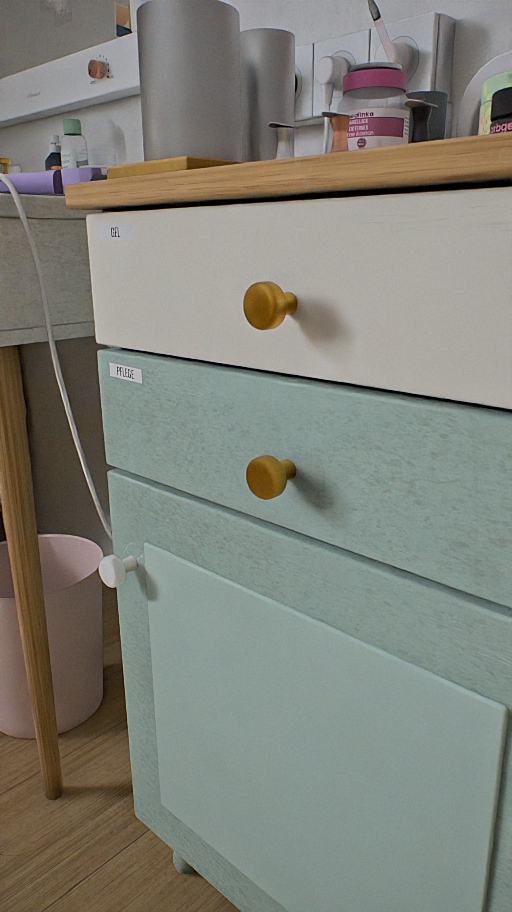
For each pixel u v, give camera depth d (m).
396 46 0.733
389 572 0.439
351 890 0.527
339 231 0.404
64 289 0.731
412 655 0.438
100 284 0.582
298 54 0.851
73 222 0.723
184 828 0.694
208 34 0.510
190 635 0.600
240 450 0.507
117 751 0.993
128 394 0.590
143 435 0.588
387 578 0.438
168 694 0.648
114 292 0.571
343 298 0.412
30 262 0.697
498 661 0.395
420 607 0.425
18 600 0.814
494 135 0.320
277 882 0.594
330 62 0.788
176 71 0.514
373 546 0.440
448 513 0.396
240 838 0.618
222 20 0.514
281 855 0.580
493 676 0.399
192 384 0.528
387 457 0.416
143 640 0.666
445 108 0.599
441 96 0.590
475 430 0.372
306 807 0.542
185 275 0.505
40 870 0.805
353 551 0.453
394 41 0.761
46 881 0.791
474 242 0.349
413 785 0.457
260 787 0.579
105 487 1.486
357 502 0.441
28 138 1.388
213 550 0.557
